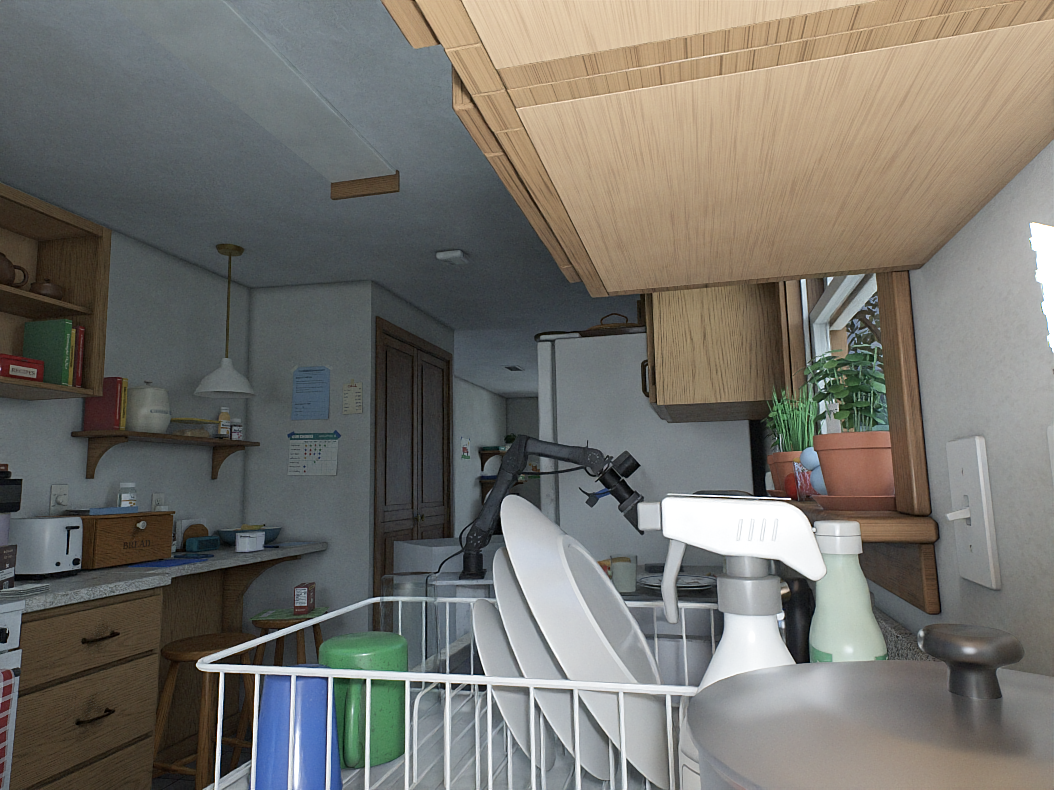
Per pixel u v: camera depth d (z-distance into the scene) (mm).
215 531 3481
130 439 2920
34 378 2315
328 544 3551
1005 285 487
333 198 2422
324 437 3628
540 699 508
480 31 304
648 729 515
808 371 920
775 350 1711
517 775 631
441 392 4600
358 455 3570
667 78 342
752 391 1713
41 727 1885
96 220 2864
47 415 2633
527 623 548
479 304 4163
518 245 3122
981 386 536
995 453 517
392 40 1684
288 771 509
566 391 2500
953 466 588
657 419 2408
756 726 223
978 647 220
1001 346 498
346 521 3542
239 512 3664
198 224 2895
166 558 2855
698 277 672
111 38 1693
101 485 2846
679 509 390
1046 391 438
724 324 1749
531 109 367
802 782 188
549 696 517
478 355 5849
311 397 3676
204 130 2122
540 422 2511
